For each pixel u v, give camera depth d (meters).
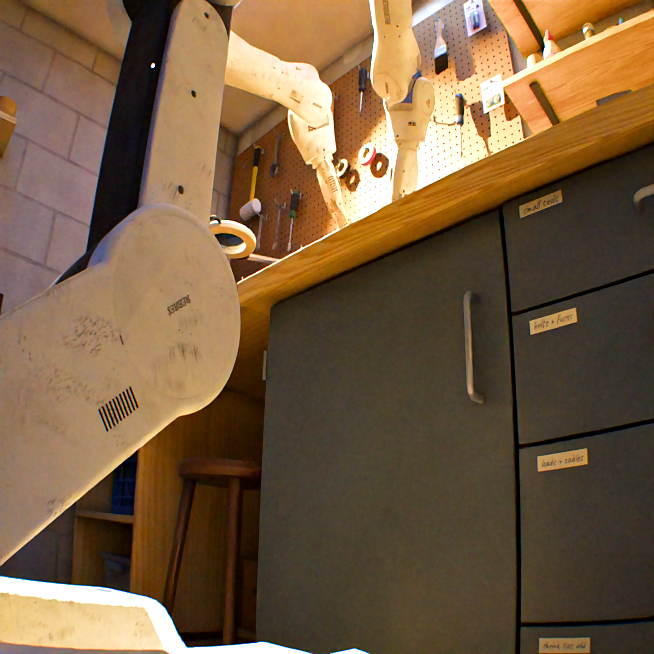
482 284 0.755
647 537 0.515
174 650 0.365
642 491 0.533
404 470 0.782
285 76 1.090
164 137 0.499
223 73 0.580
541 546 0.608
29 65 1.862
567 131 0.651
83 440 0.356
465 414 0.730
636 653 0.487
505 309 0.720
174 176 0.504
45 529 1.682
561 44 1.465
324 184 1.237
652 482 0.526
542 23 1.423
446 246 0.816
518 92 1.301
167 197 0.494
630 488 0.544
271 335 1.083
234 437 1.726
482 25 1.639
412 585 0.726
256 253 2.339
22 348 0.326
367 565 0.790
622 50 1.115
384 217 0.862
